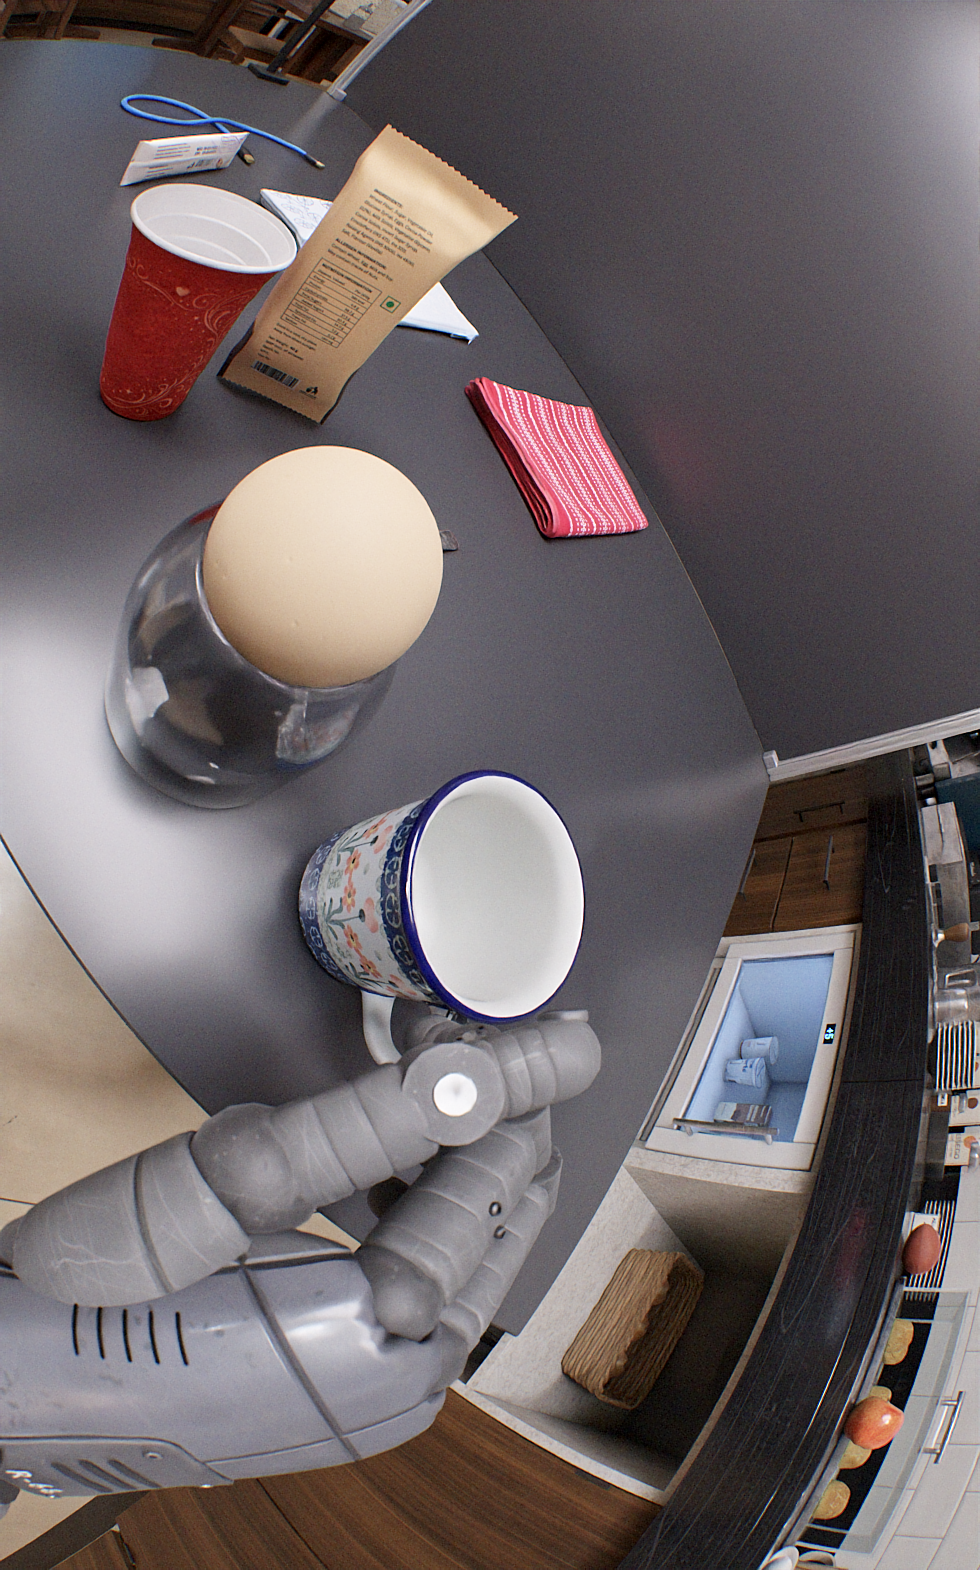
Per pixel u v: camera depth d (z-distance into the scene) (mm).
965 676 513
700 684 608
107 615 189
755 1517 148
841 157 252
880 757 1327
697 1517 174
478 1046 83
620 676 471
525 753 357
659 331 514
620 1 188
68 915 159
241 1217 57
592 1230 676
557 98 344
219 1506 249
